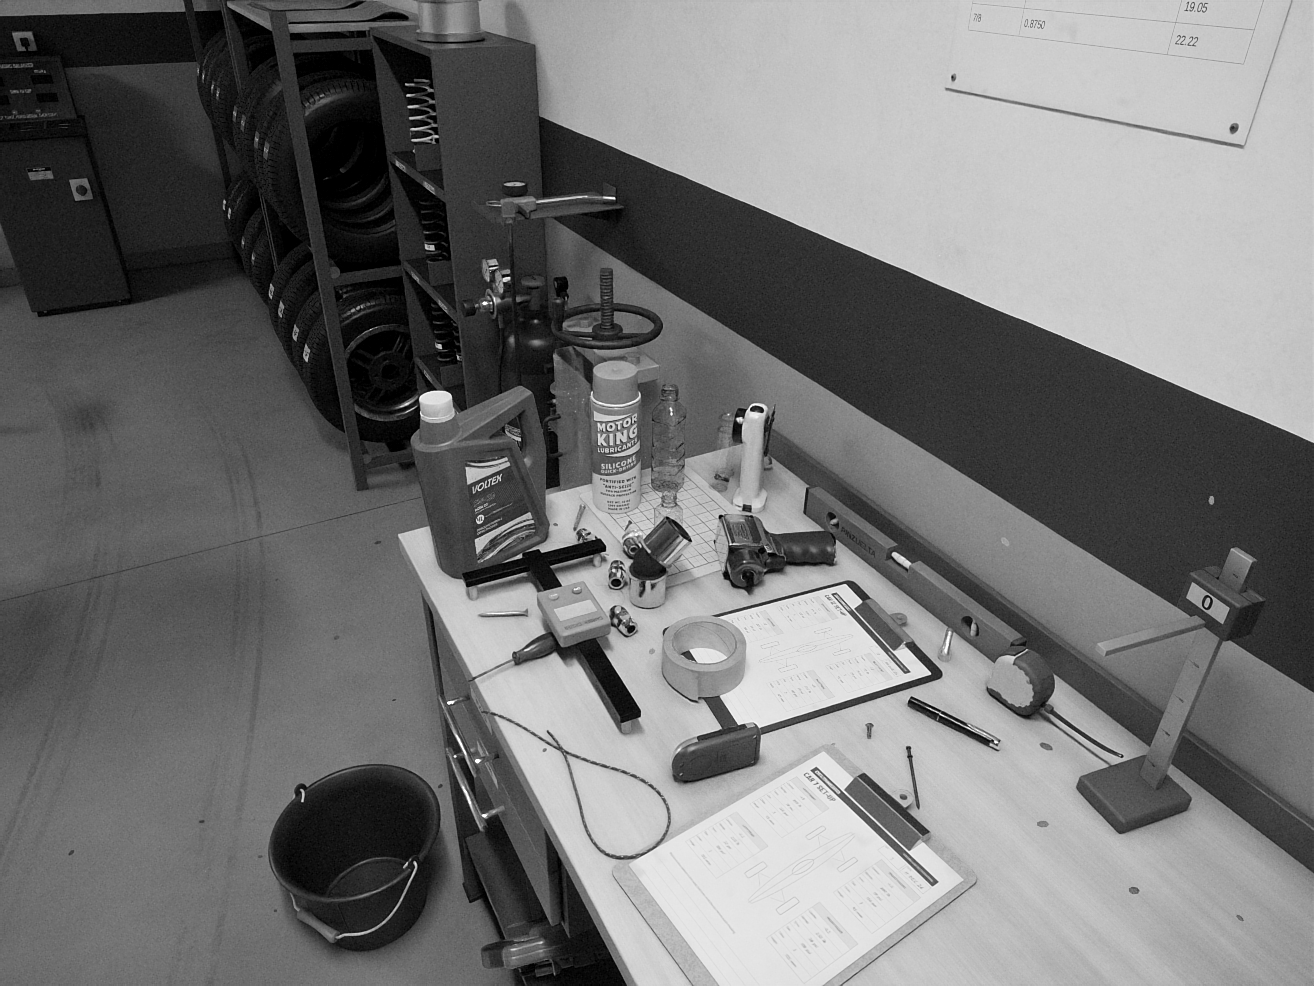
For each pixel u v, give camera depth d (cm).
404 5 315.0
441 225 294.9
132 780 219.5
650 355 211.6
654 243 197.1
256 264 405.0
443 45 222.8
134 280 523.2
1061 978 87.8
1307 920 93.2
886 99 127.6
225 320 472.4
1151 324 100.8
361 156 355.7
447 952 183.7
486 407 135.2
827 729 114.8
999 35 108.8
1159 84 93.5
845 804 104.4
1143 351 102.4
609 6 190.0
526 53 226.5
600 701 118.5
